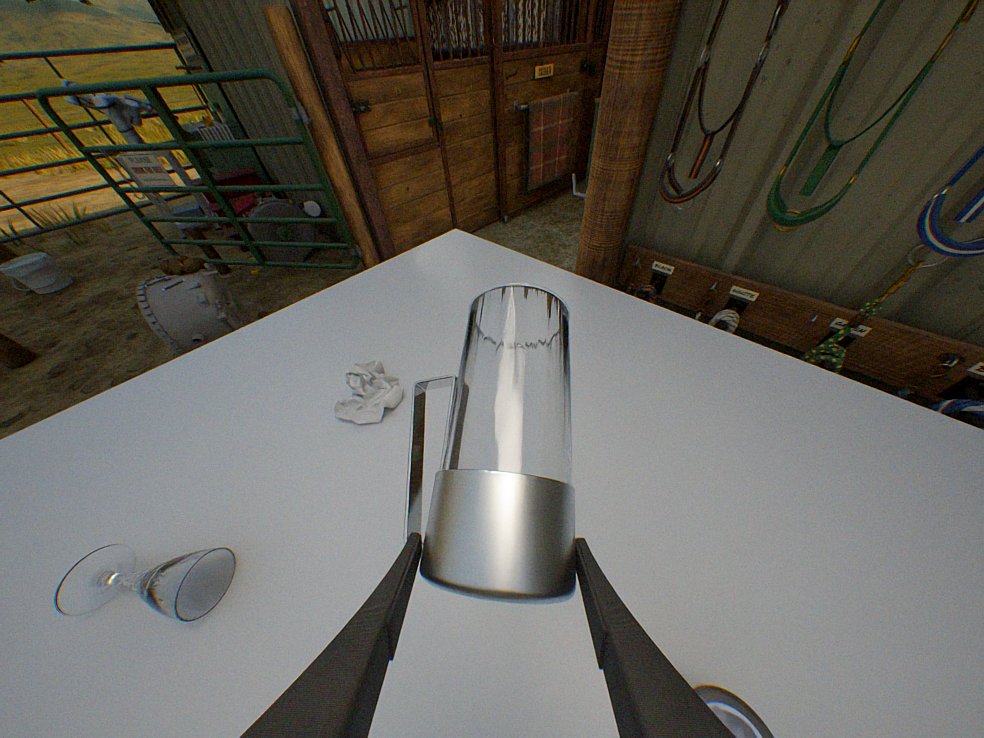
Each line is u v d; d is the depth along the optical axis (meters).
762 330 0.828
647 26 0.576
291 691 0.077
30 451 0.605
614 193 0.786
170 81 1.658
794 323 0.769
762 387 0.594
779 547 0.414
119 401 0.682
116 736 0.335
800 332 0.771
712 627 0.363
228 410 0.643
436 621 0.384
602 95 0.692
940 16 0.469
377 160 2.151
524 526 0.112
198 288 1.718
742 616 0.368
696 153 0.763
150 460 0.572
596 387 0.621
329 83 1.688
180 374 0.730
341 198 2.041
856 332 0.695
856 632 0.352
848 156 0.601
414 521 0.162
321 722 0.071
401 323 0.809
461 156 2.608
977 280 0.578
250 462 0.555
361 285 0.957
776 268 0.774
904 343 0.653
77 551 0.470
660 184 0.705
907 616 0.359
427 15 4.505
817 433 0.522
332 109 1.773
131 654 0.382
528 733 0.317
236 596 0.416
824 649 0.345
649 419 0.562
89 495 0.532
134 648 0.386
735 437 0.526
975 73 0.476
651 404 0.584
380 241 2.328
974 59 0.471
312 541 0.457
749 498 0.458
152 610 0.412
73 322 2.447
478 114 2.540
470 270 0.976
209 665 0.370
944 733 0.300
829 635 0.352
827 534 0.420
